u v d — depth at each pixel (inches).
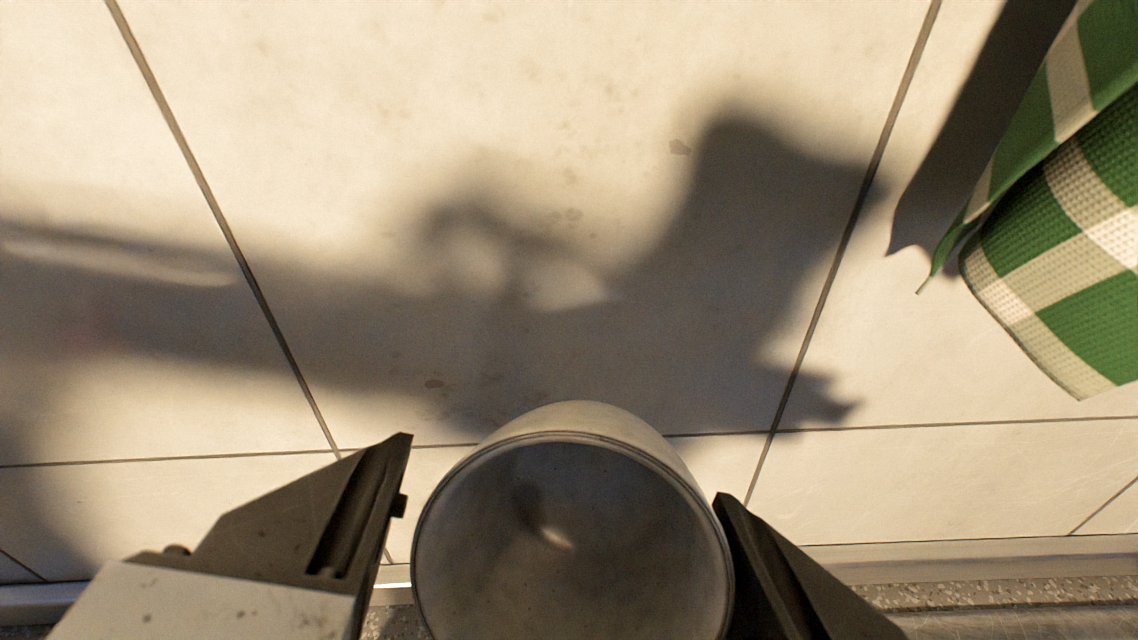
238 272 8.44
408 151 7.25
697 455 12.05
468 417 10.93
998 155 6.11
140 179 7.40
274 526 5.11
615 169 7.52
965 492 13.42
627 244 8.33
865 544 14.94
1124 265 5.33
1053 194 5.62
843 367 10.32
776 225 8.20
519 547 8.44
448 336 9.47
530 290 8.86
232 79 6.60
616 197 7.80
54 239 7.97
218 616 4.20
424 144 7.20
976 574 15.13
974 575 15.16
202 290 8.65
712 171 7.58
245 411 10.59
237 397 10.32
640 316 9.31
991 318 9.60
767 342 9.82
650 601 7.66
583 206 7.88
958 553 14.73
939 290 9.14
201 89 6.66
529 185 7.63
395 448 6.54
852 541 14.93
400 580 14.59
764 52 6.59
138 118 6.87
